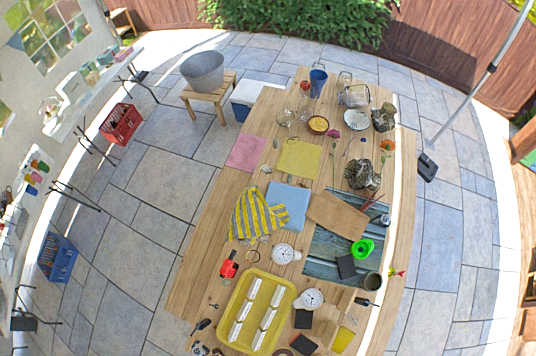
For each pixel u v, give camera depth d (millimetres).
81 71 1451
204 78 1627
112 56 1677
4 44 611
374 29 2261
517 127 2040
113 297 1316
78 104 1395
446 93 2378
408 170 1308
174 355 1120
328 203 905
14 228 834
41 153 1169
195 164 1916
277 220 849
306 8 2387
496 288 1097
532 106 1625
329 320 670
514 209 1461
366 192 947
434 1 1594
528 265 1072
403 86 2395
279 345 651
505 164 1771
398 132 1464
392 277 991
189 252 1113
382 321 873
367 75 2477
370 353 785
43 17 894
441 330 1061
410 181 1268
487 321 953
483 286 1155
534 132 1345
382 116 1002
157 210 1710
